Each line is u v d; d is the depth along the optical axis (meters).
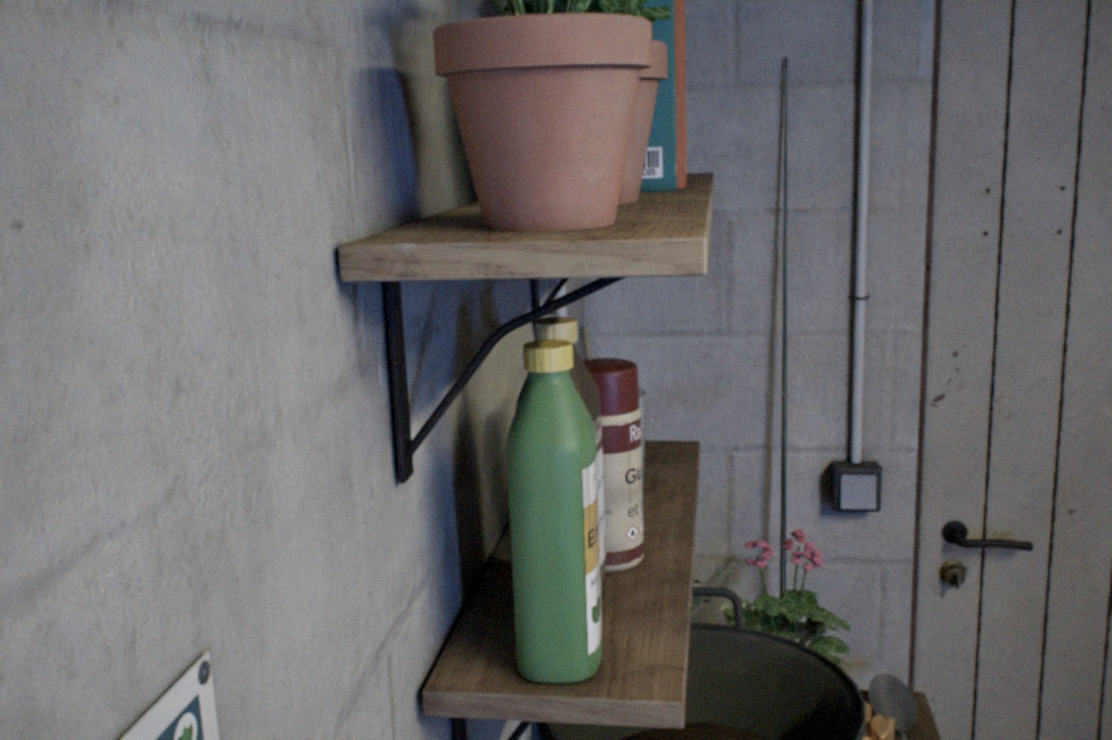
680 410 1.805
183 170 0.460
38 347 0.363
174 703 0.441
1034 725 1.922
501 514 1.118
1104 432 1.786
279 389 0.558
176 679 0.450
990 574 1.871
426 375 0.841
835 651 1.554
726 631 1.476
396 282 0.734
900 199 1.673
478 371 1.033
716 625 1.478
